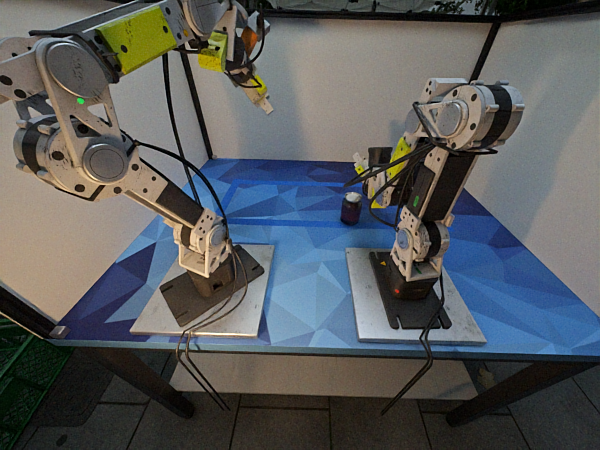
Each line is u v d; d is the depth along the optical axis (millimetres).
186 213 364
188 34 296
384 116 1011
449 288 537
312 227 731
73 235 493
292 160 1149
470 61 878
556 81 607
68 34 203
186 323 453
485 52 844
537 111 656
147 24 247
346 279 572
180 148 516
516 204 714
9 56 206
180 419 937
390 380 864
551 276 593
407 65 891
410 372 886
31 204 417
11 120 386
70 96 205
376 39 842
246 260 580
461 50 858
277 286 551
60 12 456
